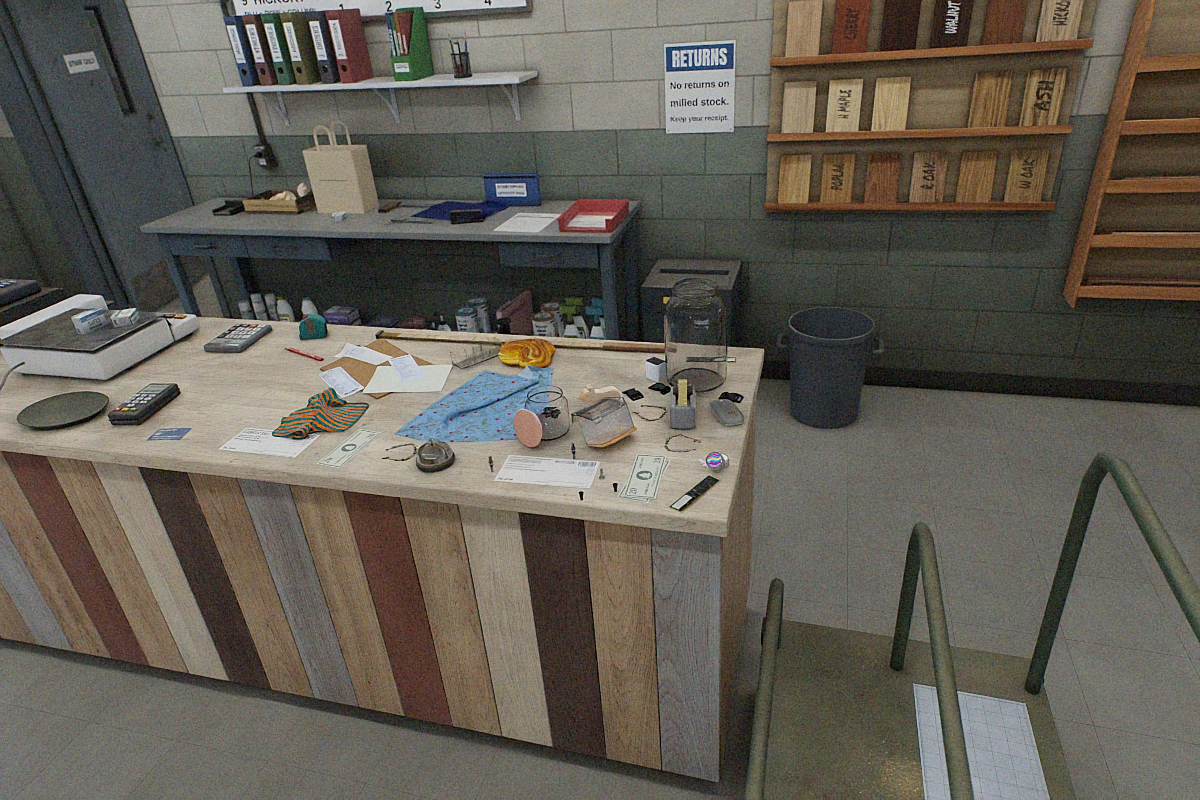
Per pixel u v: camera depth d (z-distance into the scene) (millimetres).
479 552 1709
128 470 1907
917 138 3146
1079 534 1614
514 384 1980
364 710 2249
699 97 3307
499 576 1729
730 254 3607
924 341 3556
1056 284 3285
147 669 2454
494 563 1713
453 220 3461
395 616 1901
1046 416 3379
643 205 3609
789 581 2588
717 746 1802
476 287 4077
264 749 2160
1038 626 2354
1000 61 2946
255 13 3664
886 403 3569
